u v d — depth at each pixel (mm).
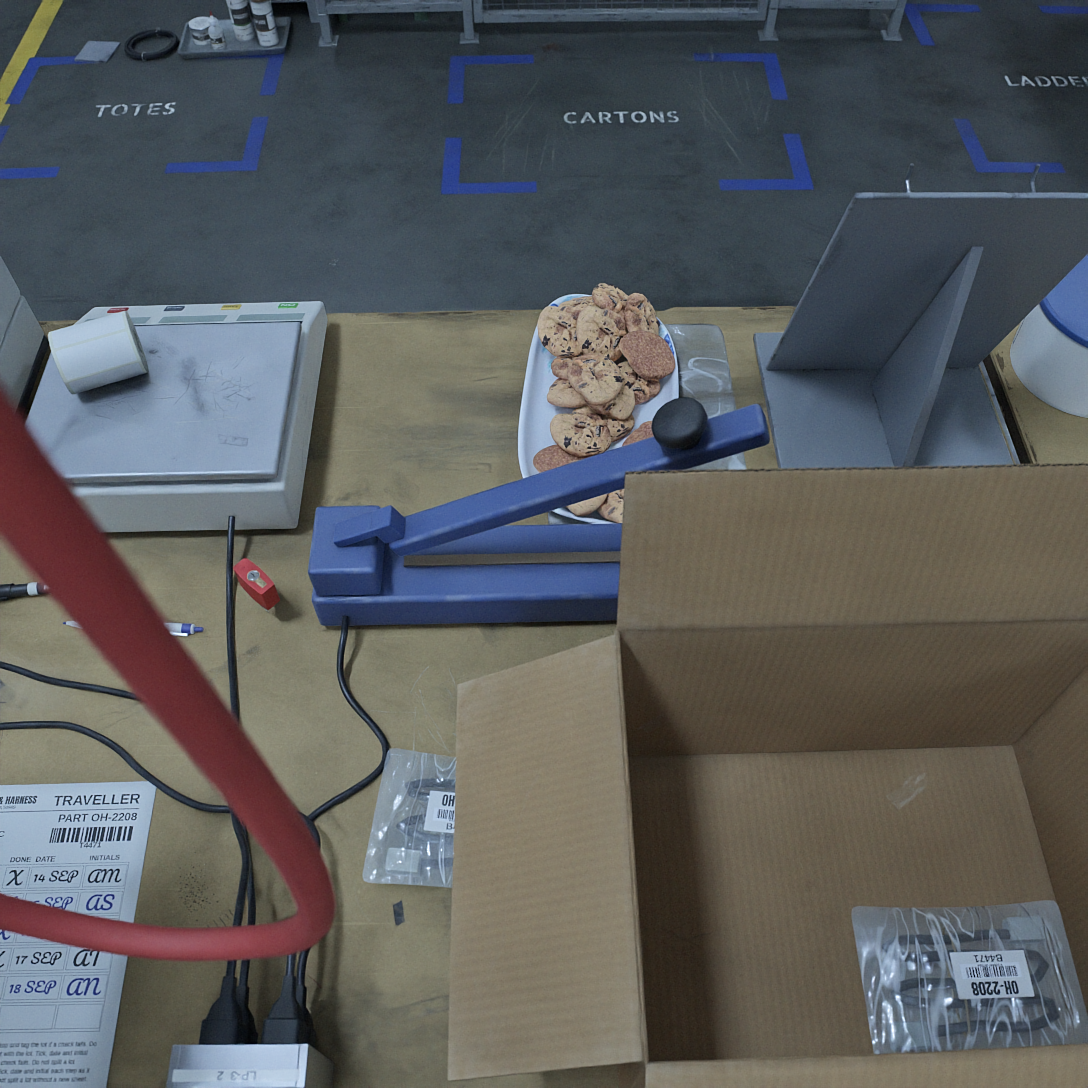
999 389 1242
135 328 1139
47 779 947
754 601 737
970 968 808
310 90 3130
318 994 841
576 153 2940
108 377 1058
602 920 651
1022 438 1186
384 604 994
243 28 3251
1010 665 818
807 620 751
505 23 3349
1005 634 774
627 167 2902
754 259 2678
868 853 903
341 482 1145
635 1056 598
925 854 903
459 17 3372
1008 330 1127
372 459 1164
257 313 1206
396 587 997
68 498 200
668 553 703
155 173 2897
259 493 1038
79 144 2981
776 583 725
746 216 2778
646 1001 834
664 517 681
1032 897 880
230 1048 722
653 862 900
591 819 692
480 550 1021
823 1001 833
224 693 998
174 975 849
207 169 2904
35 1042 817
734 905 878
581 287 2616
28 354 1210
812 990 838
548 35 3306
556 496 902
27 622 1043
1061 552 711
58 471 198
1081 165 2921
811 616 749
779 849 906
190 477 1024
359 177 2879
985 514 685
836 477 661
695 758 955
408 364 1248
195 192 2845
